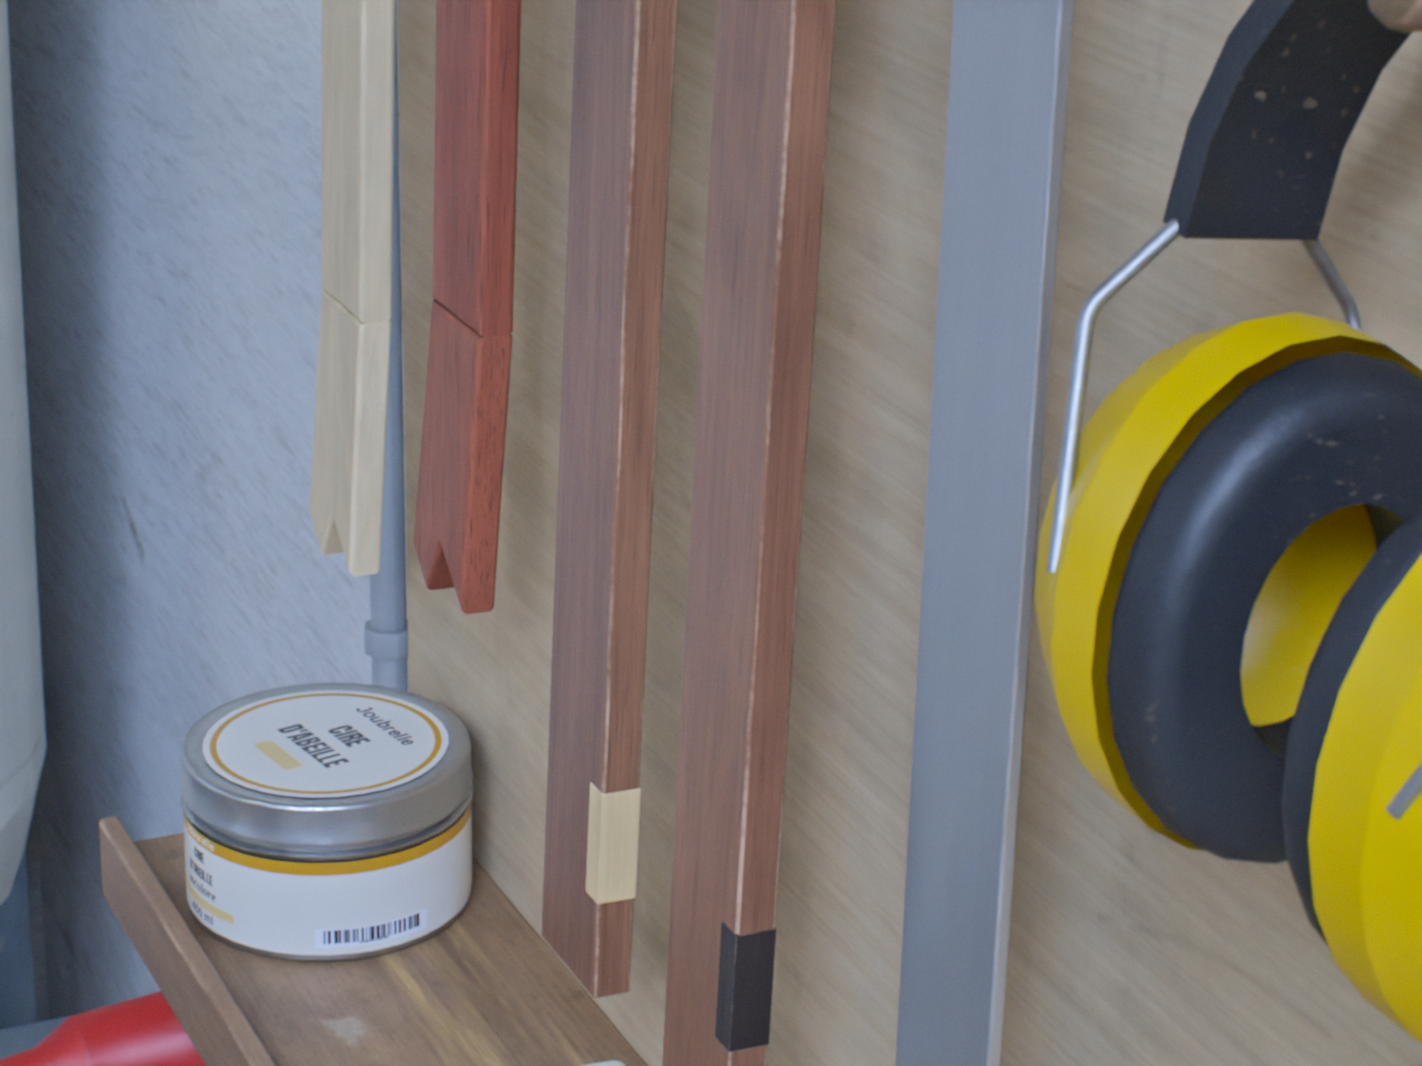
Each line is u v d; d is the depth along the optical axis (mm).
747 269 818
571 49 1032
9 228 1628
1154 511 574
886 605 885
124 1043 1379
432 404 1042
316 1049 1102
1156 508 573
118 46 1698
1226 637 575
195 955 1135
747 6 802
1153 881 777
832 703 925
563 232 1060
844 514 901
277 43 1446
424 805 1150
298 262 1465
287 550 1547
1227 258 709
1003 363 722
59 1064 1375
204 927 1173
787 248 802
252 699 1211
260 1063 1071
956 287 736
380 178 1086
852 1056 947
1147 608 572
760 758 853
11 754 1683
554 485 1101
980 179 720
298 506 1520
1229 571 570
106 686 1936
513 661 1163
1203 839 594
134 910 1195
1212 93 590
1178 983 773
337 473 1142
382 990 1139
